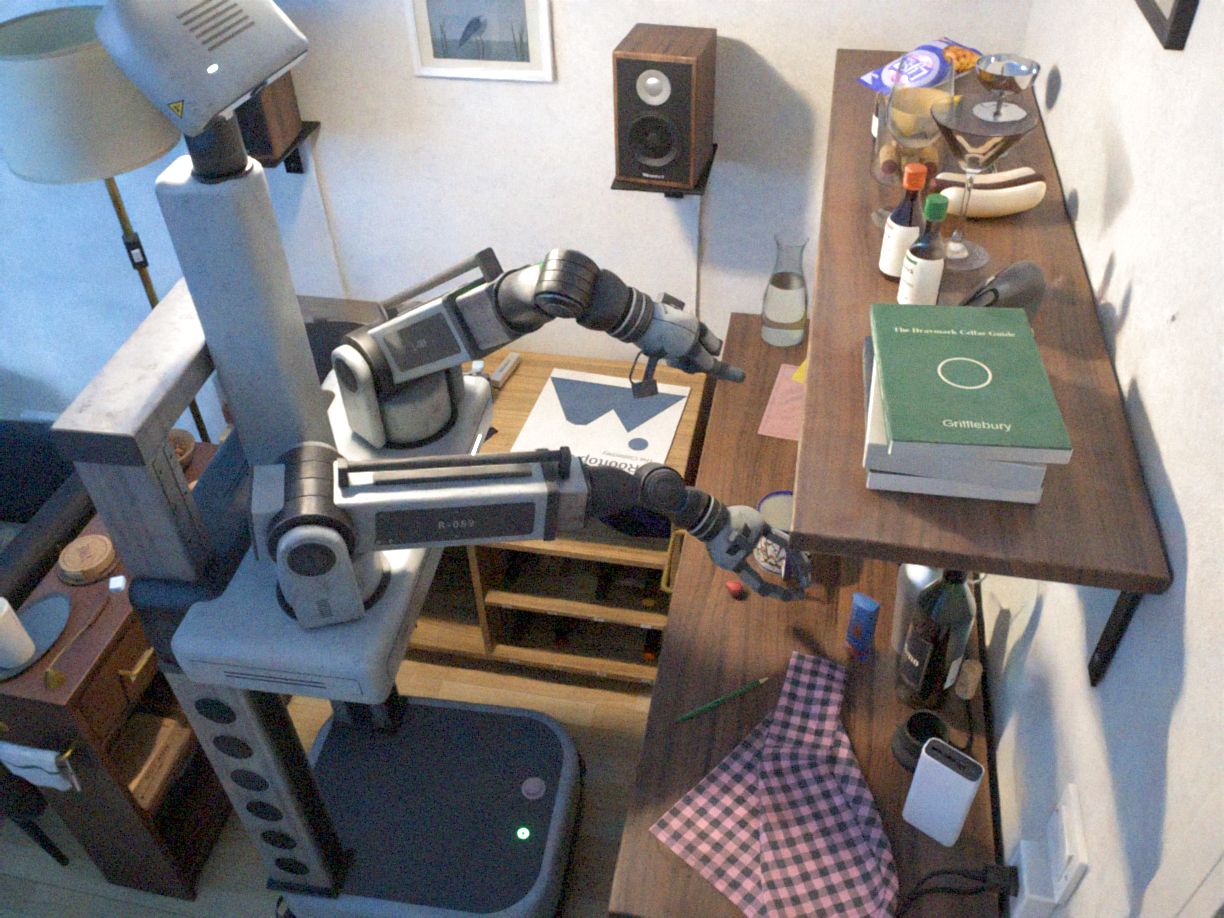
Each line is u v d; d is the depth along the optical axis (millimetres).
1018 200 1256
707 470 1797
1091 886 937
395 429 1511
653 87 1705
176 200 1133
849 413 997
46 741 1766
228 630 1268
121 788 1835
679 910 1206
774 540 1371
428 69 1967
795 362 2032
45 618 1786
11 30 1917
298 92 2073
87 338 2663
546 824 1959
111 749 1996
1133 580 834
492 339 1201
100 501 1240
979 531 870
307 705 2499
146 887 2127
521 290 1120
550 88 1958
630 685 2515
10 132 1843
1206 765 728
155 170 2270
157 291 2505
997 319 989
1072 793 1007
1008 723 1323
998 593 1471
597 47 1887
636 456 2065
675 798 1317
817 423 987
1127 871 854
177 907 2119
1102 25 1233
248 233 1154
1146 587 836
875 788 1318
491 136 2050
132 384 1220
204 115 978
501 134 2042
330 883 1847
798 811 1294
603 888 2126
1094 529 867
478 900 1848
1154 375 928
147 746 2007
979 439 854
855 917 1188
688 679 1459
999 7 1701
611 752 2373
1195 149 884
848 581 1590
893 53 1732
